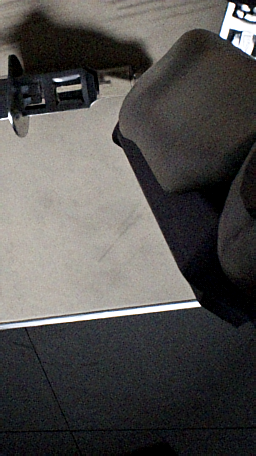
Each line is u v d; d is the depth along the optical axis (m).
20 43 0.211
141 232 0.216
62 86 0.199
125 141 0.061
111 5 0.194
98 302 0.233
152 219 0.213
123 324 1.319
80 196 0.222
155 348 1.306
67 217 0.227
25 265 0.242
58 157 0.220
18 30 0.210
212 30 0.185
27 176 0.228
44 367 1.448
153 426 1.375
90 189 0.219
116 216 0.218
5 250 0.243
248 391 1.249
